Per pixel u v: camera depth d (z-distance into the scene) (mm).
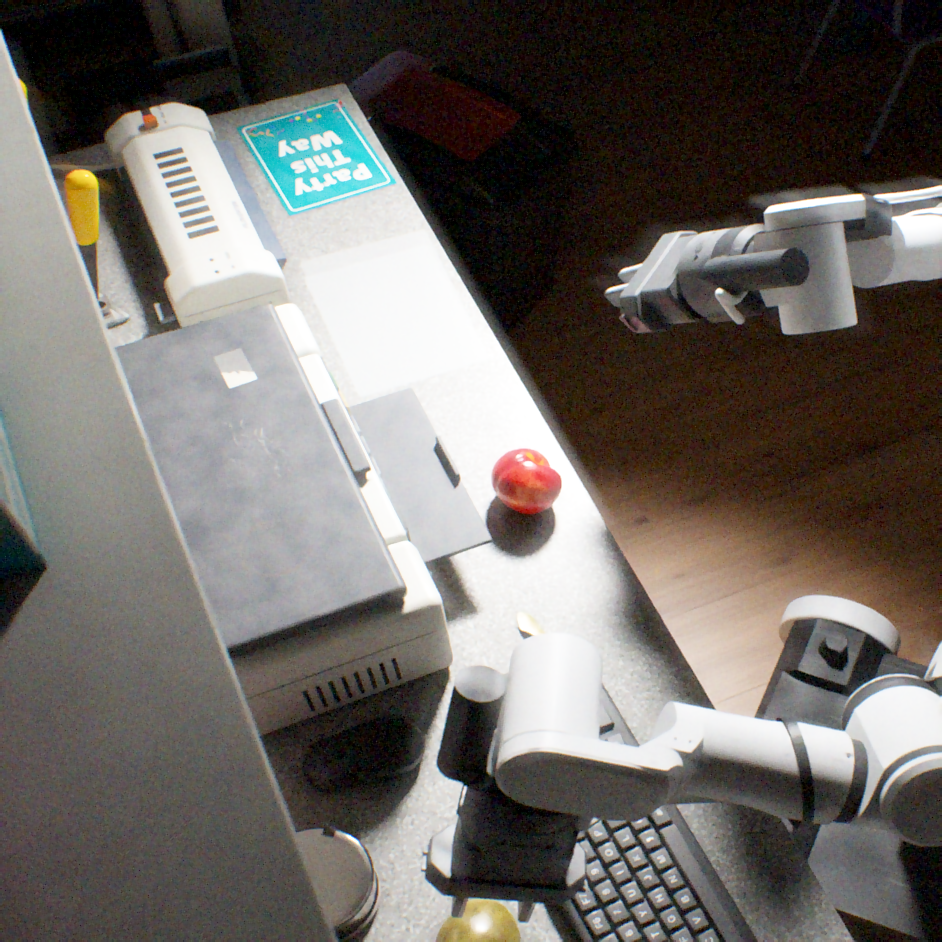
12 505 632
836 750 918
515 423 1482
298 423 1261
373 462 1269
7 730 612
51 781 599
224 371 1295
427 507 1342
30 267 785
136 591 658
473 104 2420
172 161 1603
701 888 1164
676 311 1250
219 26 1967
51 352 747
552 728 861
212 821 591
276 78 2108
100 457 705
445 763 917
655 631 1335
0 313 763
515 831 920
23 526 636
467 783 924
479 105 2419
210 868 579
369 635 1169
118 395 730
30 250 793
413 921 1157
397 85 2443
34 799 594
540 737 854
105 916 564
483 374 1522
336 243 1637
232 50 2012
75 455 706
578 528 1404
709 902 1157
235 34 2172
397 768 1212
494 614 1339
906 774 877
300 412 1268
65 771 602
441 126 2380
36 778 599
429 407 1491
